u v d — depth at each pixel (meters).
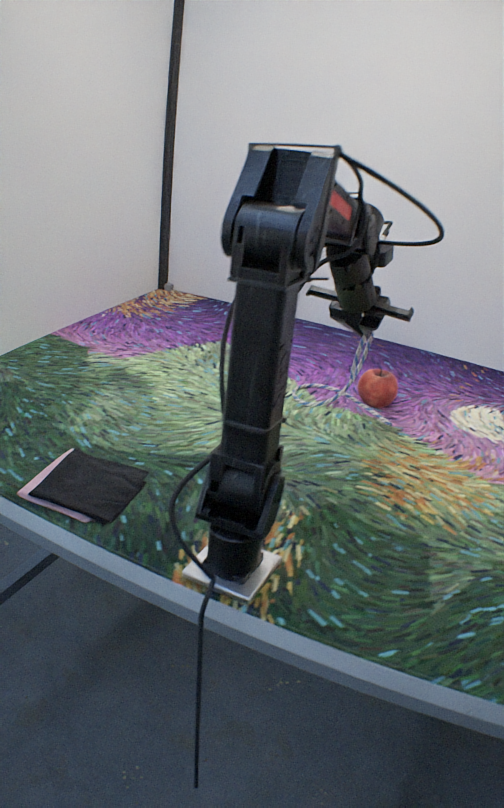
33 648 1.438
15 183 1.111
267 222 0.551
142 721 1.284
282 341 0.597
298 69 1.298
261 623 0.648
